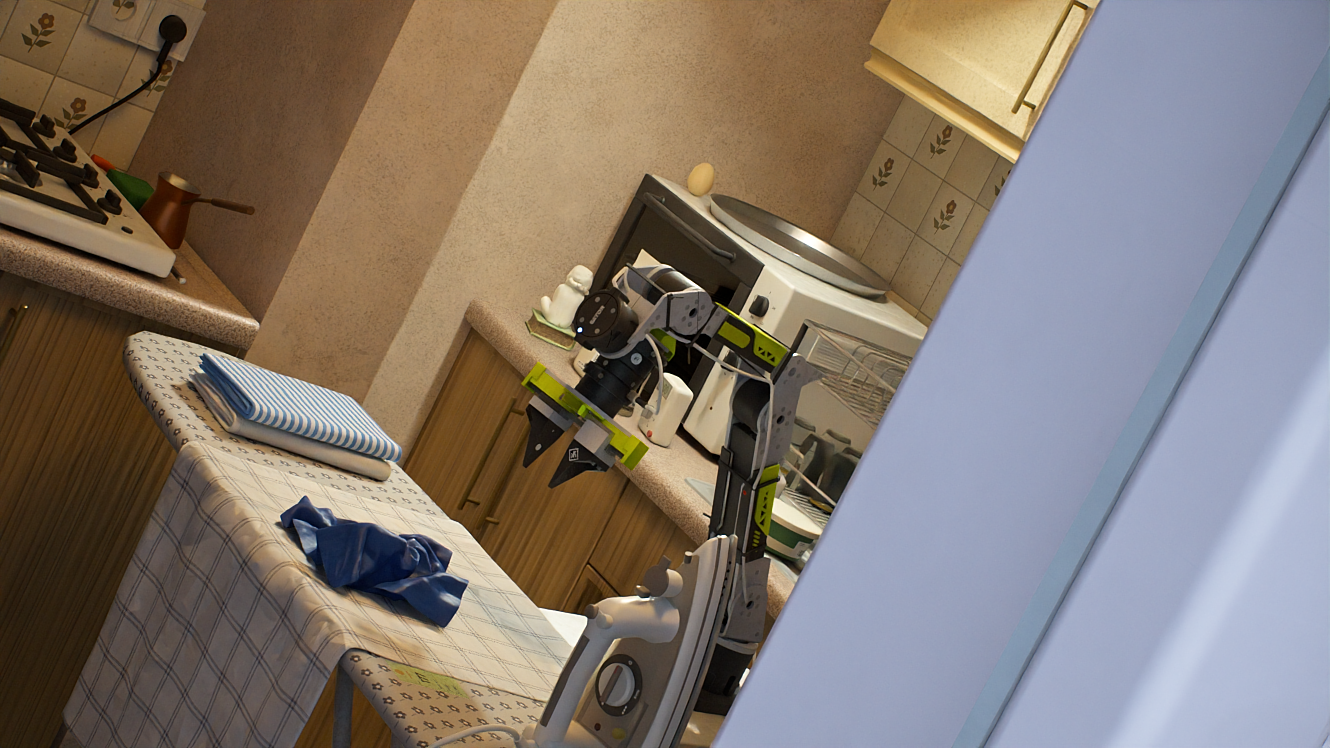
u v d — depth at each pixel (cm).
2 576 414.8
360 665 318.4
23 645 420.7
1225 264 24.1
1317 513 23.2
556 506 469.8
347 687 348.3
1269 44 27.0
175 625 348.2
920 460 29.2
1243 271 23.8
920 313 505.3
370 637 325.6
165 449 418.6
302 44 430.3
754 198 519.4
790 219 524.7
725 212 486.7
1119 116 28.3
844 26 513.7
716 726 372.2
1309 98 23.8
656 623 312.9
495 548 479.7
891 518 29.3
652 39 497.3
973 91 460.3
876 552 29.3
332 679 506.9
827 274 482.3
